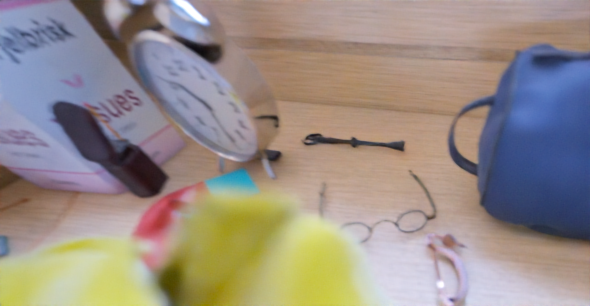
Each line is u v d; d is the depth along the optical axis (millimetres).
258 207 56
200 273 59
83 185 251
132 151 239
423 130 324
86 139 207
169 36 175
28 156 227
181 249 63
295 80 357
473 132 319
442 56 301
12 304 64
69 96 214
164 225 210
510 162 167
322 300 64
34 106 197
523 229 220
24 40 189
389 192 252
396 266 199
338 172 273
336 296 66
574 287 185
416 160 284
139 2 173
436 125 331
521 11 253
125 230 227
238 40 336
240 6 302
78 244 142
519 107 154
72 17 211
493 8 256
